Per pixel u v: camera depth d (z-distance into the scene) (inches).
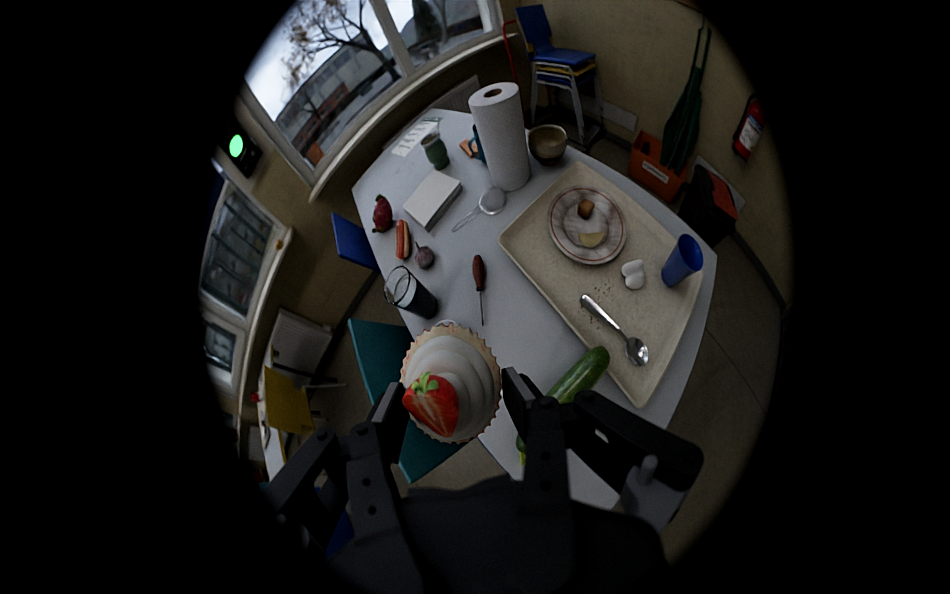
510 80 59.41
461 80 47.71
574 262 16.00
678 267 10.45
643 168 45.50
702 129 27.00
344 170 37.57
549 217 17.36
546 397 2.94
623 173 53.13
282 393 22.74
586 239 15.40
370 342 16.31
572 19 34.30
